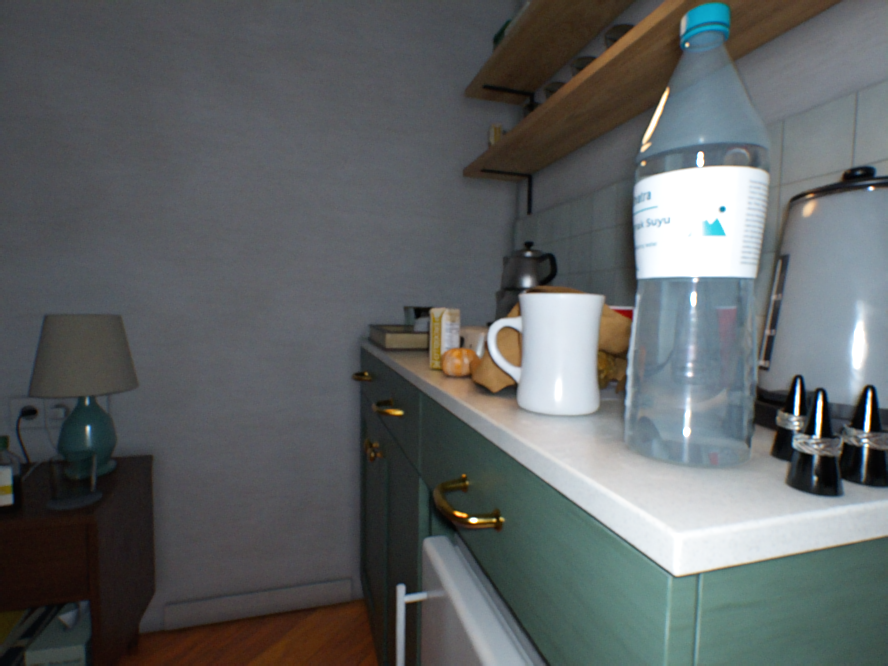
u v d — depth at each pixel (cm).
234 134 136.8
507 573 42.3
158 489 137.4
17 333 124.8
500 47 125.7
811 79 68.0
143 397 134.6
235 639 137.1
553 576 34.4
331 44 142.8
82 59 124.7
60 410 125.6
